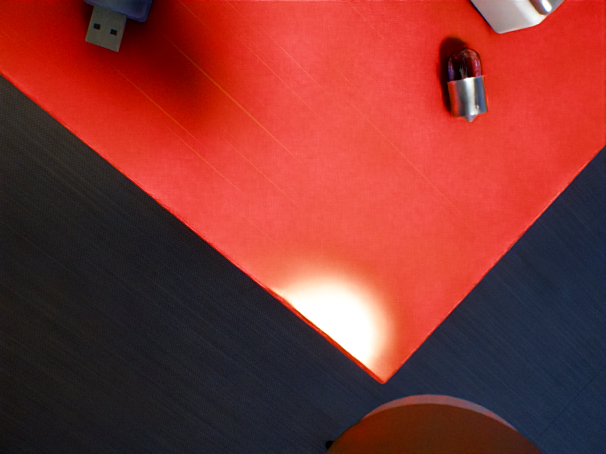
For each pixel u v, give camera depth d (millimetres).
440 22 241
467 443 76
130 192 1100
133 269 1132
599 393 1440
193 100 226
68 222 1088
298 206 244
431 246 261
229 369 1219
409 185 253
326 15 230
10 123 1032
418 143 250
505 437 84
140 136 225
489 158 258
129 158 226
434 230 260
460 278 268
